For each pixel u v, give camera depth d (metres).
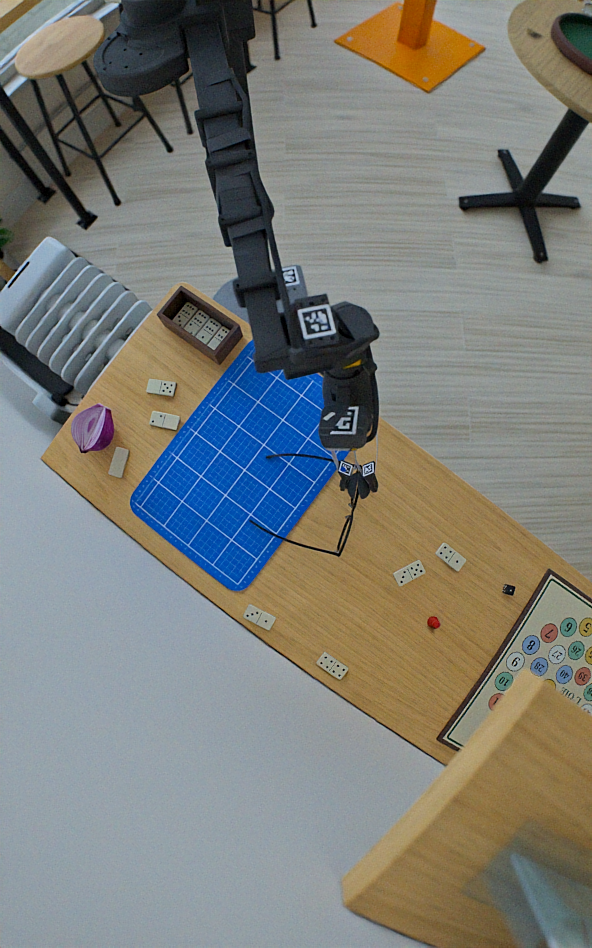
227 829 0.275
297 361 0.441
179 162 1.665
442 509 0.772
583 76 0.864
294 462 0.782
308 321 0.452
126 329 0.994
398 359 1.566
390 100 1.678
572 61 0.861
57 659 0.330
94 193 1.662
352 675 0.749
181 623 0.590
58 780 0.221
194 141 1.674
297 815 0.342
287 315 0.446
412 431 1.541
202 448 0.788
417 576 0.755
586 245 1.598
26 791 0.198
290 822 0.326
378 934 0.241
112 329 1.018
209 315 0.800
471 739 0.289
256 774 0.367
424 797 0.283
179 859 0.222
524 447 1.528
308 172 1.646
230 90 0.492
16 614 0.342
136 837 0.219
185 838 0.243
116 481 0.789
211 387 0.801
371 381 0.552
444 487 0.776
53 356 0.961
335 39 1.710
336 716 0.644
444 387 1.553
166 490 0.783
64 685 0.307
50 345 0.984
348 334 0.473
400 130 1.661
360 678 0.748
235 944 0.181
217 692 0.473
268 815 0.319
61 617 0.391
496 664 0.738
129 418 0.799
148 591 0.612
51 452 0.797
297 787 0.387
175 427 0.787
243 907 0.211
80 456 0.795
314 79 1.697
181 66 0.527
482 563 0.762
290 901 0.236
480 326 1.572
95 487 0.789
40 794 0.203
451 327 1.573
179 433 0.791
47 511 0.602
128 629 0.468
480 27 1.729
